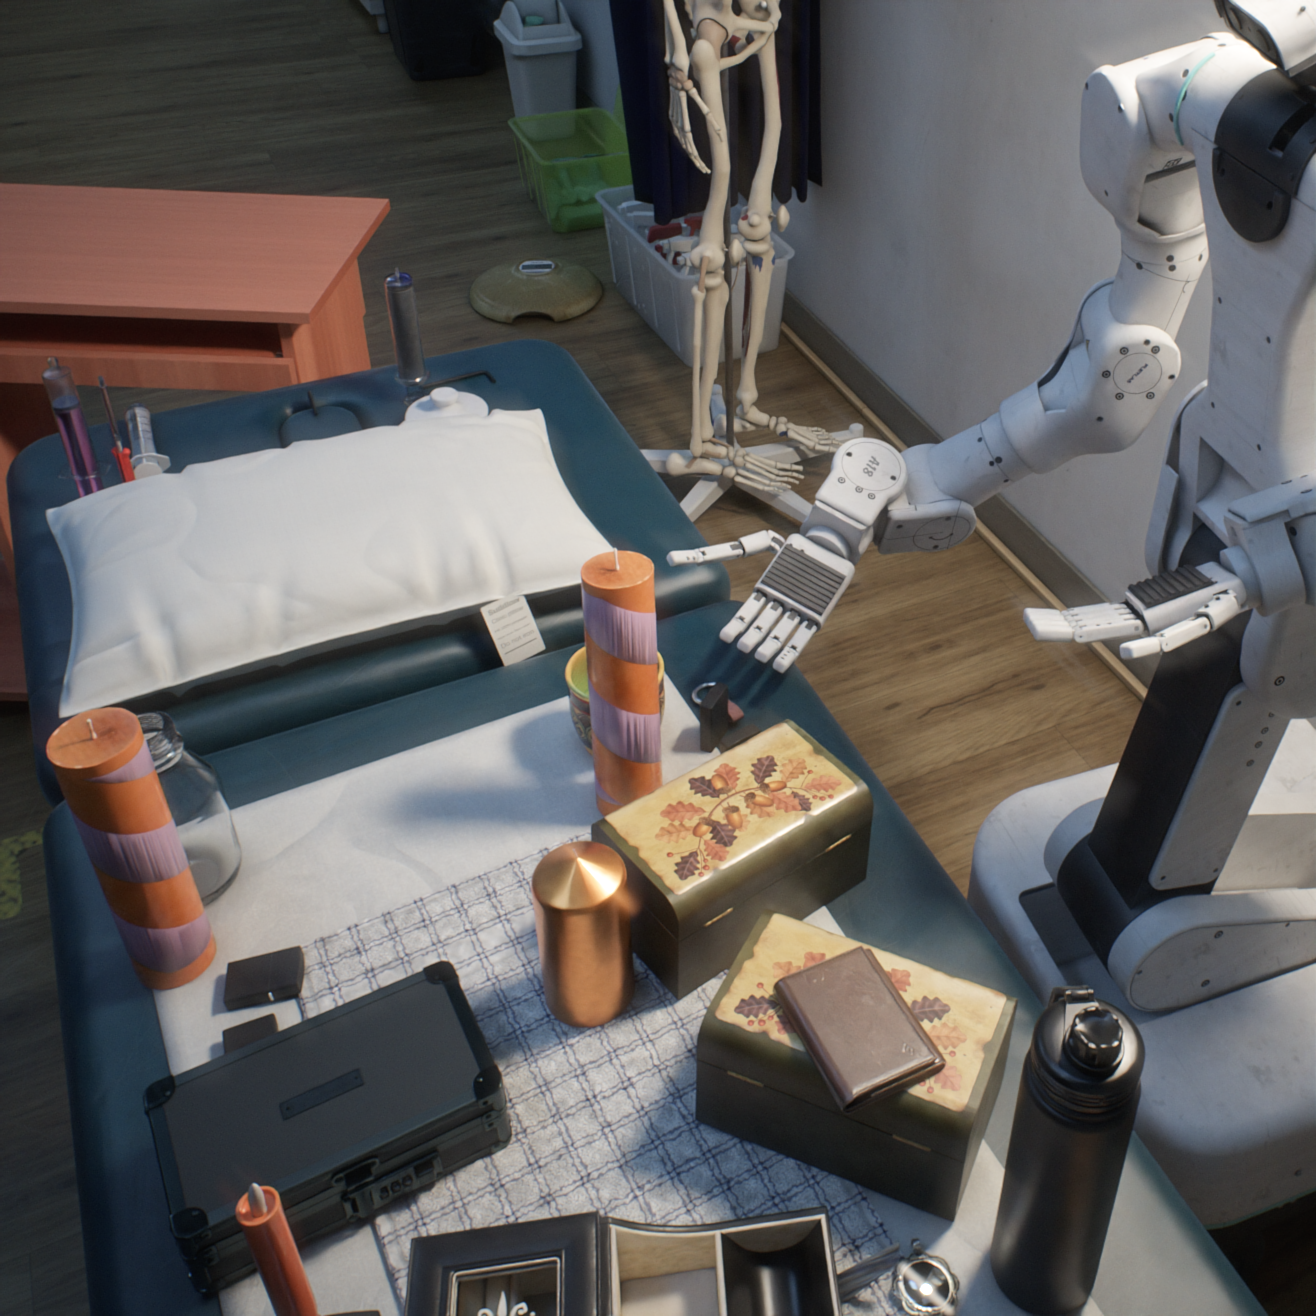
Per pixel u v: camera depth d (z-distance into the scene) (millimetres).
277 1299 827
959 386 2945
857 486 1577
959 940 1250
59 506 1699
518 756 1400
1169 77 1282
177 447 1807
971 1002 1072
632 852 1166
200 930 1172
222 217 2282
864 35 2959
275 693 1466
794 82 3133
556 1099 1102
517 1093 1105
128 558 1469
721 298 2661
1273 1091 1524
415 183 4268
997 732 2491
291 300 2069
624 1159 1066
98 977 1181
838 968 1069
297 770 1376
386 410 1903
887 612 2743
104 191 2341
